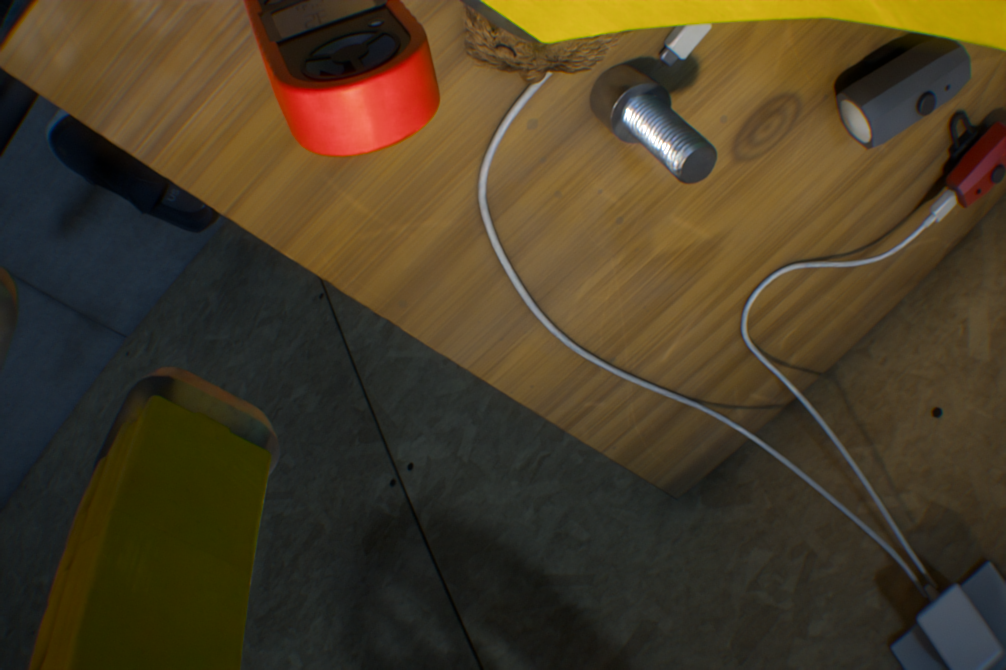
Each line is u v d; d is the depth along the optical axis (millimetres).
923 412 544
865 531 536
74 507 1231
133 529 60
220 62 289
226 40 284
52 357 1310
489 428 780
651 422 544
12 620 1251
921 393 551
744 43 375
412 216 370
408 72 205
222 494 69
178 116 296
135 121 289
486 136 358
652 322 480
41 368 1313
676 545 621
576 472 703
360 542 816
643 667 592
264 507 928
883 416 563
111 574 56
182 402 75
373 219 363
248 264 1173
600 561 654
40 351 1291
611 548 653
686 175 326
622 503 665
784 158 435
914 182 495
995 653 406
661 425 551
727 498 612
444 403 827
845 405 585
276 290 1097
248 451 75
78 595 56
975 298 550
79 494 1235
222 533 66
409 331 413
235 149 315
